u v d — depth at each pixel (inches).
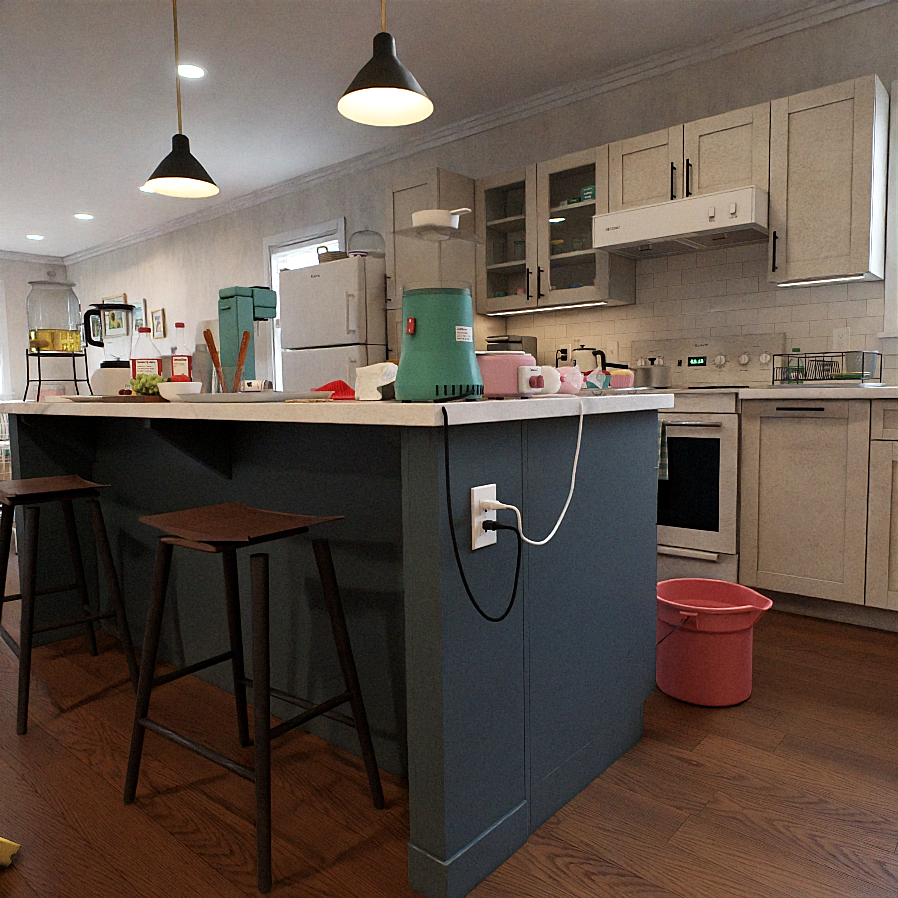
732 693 79.78
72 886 52.61
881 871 52.71
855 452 101.91
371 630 67.80
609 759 67.89
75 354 97.25
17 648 80.11
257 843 51.89
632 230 127.51
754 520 111.97
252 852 56.21
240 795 64.20
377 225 196.81
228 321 109.86
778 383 127.61
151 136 178.66
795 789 63.59
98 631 109.22
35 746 73.73
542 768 58.74
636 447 69.58
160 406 68.48
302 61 139.39
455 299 48.44
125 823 60.26
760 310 131.67
